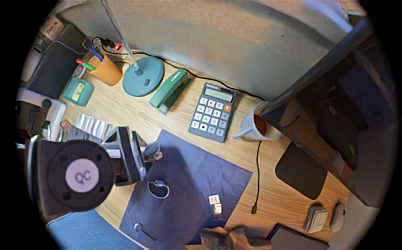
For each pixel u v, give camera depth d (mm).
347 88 64
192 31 229
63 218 156
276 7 87
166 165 284
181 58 355
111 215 246
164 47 328
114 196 261
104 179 75
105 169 78
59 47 293
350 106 71
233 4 129
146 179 275
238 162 286
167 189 270
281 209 254
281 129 189
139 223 241
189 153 291
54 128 279
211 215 255
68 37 312
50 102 254
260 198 264
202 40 246
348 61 50
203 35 230
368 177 95
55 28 239
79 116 274
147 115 314
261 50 202
